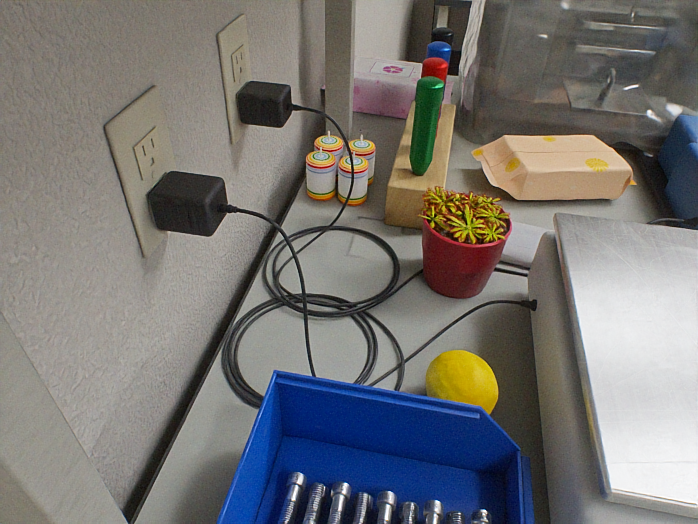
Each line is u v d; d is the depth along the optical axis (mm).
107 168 347
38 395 202
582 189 706
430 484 408
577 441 353
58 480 223
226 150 541
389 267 612
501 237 520
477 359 443
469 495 403
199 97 463
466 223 548
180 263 474
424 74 627
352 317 547
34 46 270
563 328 430
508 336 536
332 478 410
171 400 498
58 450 220
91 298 350
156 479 411
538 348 479
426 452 414
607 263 456
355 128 879
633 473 309
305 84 812
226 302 607
